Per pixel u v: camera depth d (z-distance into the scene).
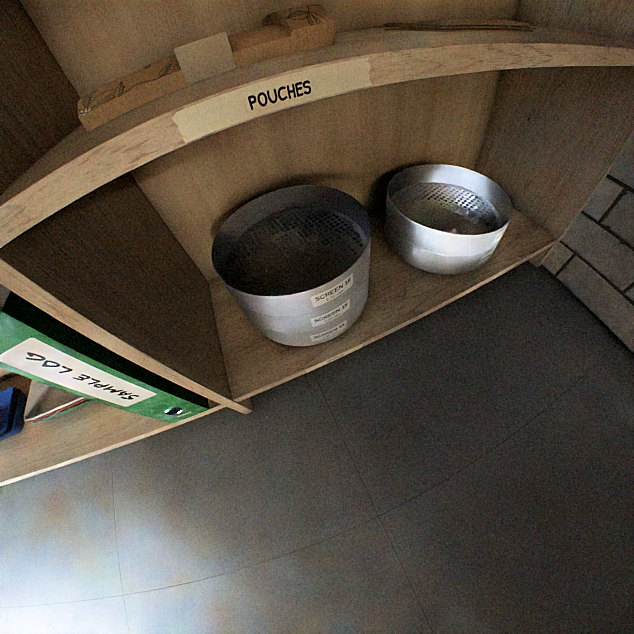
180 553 0.330
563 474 0.299
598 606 0.181
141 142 0.101
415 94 0.390
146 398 0.281
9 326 0.134
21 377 0.486
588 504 0.263
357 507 0.345
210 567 0.315
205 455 0.427
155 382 0.275
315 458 0.400
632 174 0.280
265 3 0.231
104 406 0.410
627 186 0.294
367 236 0.372
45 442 0.378
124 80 0.140
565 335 0.426
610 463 0.283
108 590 0.292
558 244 0.469
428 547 0.292
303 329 0.357
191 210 0.414
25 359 0.160
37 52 0.159
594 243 0.388
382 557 0.296
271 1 0.231
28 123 0.141
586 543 0.234
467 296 0.526
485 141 0.520
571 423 0.337
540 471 0.312
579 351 0.401
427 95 0.397
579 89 0.286
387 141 0.450
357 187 0.513
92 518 0.370
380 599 0.262
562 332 0.431
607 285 0.387
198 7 0.212
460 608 0.234
